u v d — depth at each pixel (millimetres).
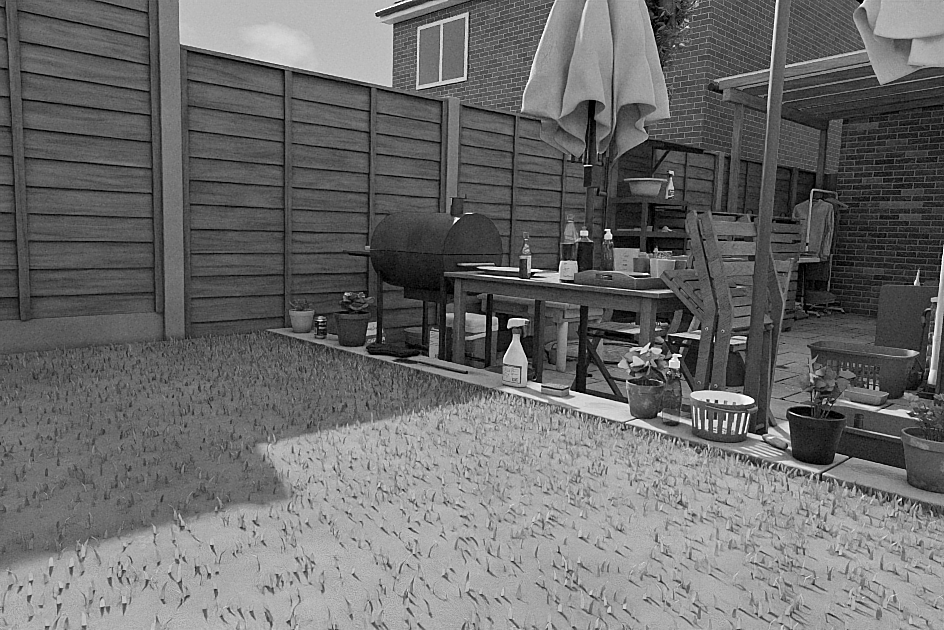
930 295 5111
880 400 4051
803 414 2042
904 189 8626
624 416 2382
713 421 2115
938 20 1888
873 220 8887
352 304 3532
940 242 8389
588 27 2889
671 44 7380
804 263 8271
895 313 5278
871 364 4248
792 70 6888
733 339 3372
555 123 3237
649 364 2420
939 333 4300
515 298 4923
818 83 7221
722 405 2092
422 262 3666
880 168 8798
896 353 4457
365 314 3572
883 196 8789
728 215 6235
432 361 3256
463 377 2925
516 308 4997
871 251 8919
